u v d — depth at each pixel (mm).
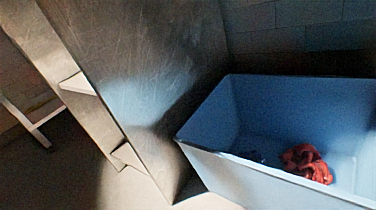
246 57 886
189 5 642
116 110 478
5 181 1175
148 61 537
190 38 668
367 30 593
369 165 491
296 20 685
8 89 1558
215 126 737
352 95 553
